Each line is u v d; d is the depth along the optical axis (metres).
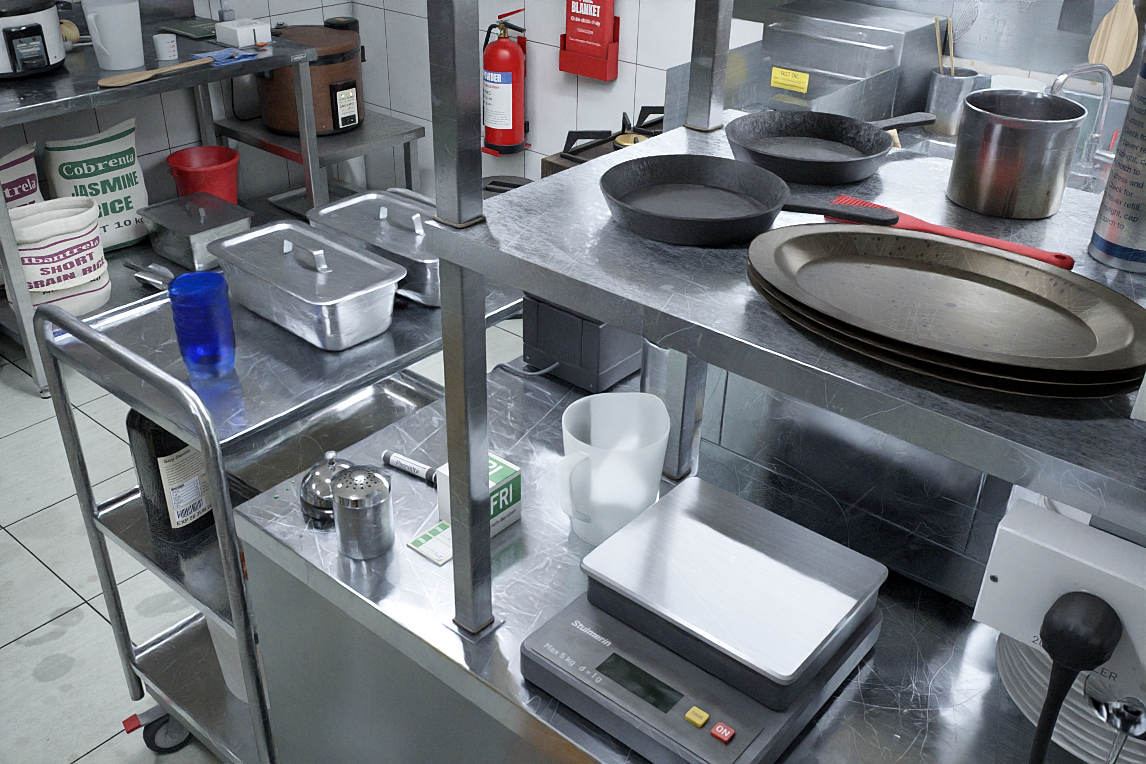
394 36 4.212
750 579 1.068
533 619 1.156
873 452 1.165
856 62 2.713
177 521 1.696
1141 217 0.824
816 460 1.220
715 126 1.154
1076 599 0.592
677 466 1.371
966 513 1.117
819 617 1.023
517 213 0.931
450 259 0.906
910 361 0.679
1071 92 2.627
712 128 1.149
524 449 1.441
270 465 1.856
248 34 3.369
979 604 0.647
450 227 0.900
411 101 4.291
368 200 1.890
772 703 0.985
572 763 1.024
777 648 0.986
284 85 3.742
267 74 3.722
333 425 1.971
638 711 0.987
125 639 1.901
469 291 0.935
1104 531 0.615
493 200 0.958
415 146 4.026
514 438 1.464
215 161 3.897
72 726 2.086
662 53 3.420
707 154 1.082
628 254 0.858
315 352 1.602
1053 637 0.587
